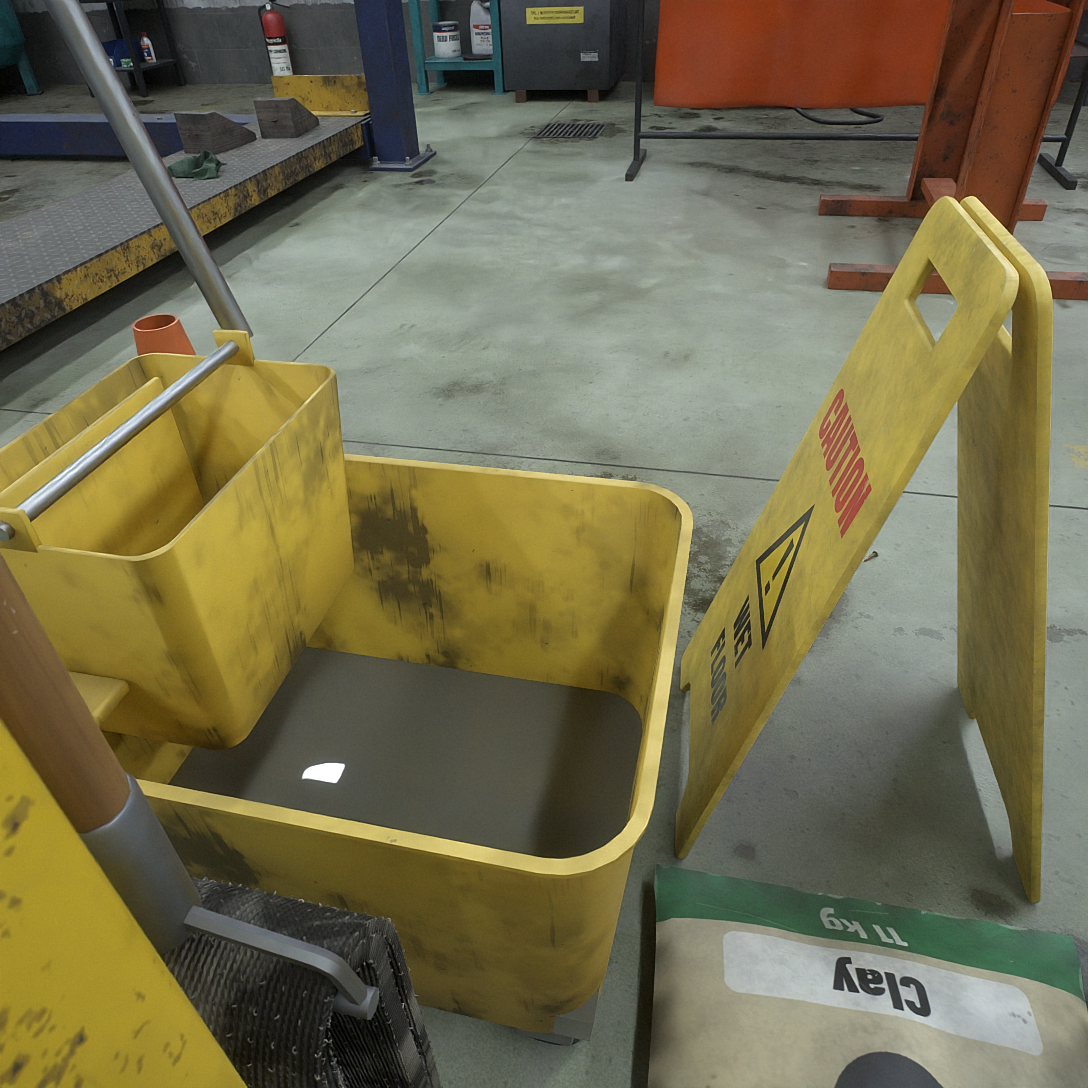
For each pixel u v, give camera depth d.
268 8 4.963
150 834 0.281
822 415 0.787
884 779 0.928
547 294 2.165
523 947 0.534
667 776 0.943
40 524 0.576
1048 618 1.125
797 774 0.938
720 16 2.829
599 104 4.312
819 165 3.127
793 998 0.657
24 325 1.835
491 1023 0.739
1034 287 0.506
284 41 5.060
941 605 1.154
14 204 3.125
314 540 0.664
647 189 2.949
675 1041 0.659
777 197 2.805
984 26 2.261
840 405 0.743
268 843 0.514
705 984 0.683
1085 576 1.191
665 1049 0.663
